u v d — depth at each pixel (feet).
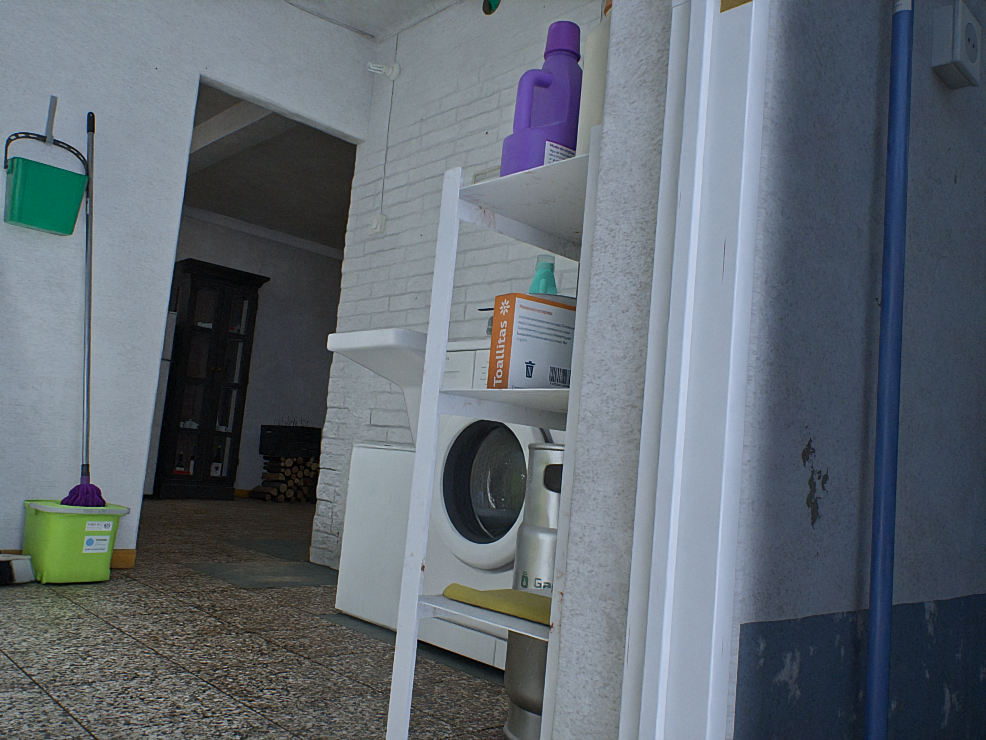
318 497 12.502
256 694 5.683
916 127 3.402
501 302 3.682
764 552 2.482
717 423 2.366
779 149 2.578
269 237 25.602
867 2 3.065
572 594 2.791
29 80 9.619
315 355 26.764
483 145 10.831
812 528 2.702
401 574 8.066
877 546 2.860
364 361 8.772
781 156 2.586
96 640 6.714
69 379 9.882
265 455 25.484
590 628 2.717
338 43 12.589
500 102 10.678
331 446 12.434
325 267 27.063
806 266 2.694
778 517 2.545
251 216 24.246
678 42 2.666
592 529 2.770
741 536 2.398
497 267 10.258
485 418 3.963
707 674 2.278
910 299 3.335
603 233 2.919
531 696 4.997
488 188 3.680
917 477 3.355
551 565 5.040
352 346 8.378
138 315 10.452
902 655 3.211
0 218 9.395
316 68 12.317
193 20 11.010
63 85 9.870
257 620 8.029
